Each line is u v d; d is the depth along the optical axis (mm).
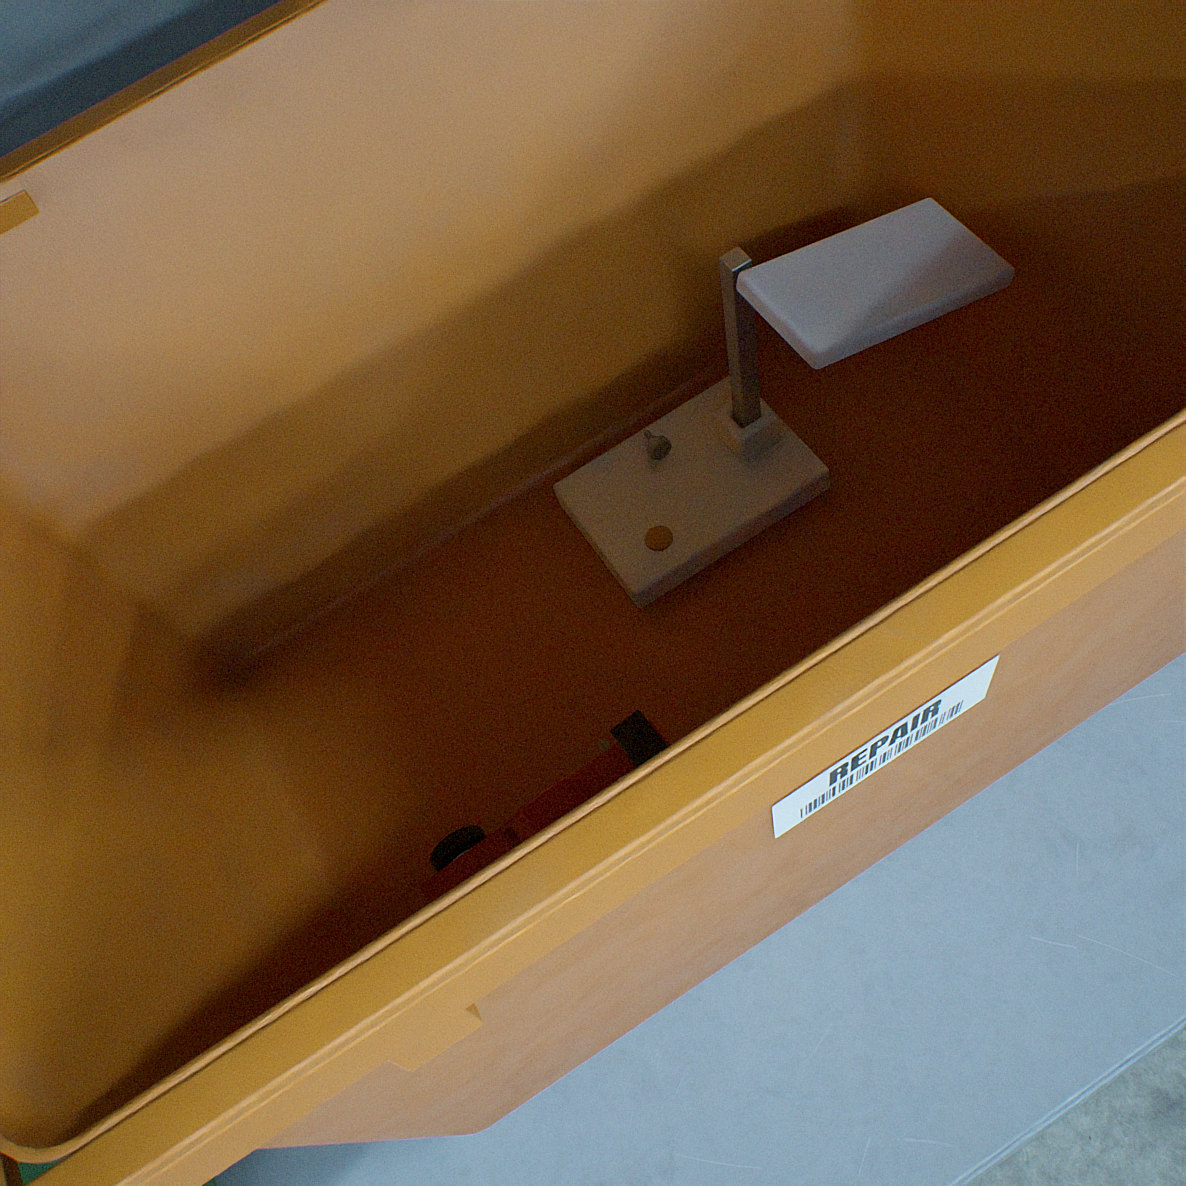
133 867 437
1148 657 547
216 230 530
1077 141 528
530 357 665
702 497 676
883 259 569
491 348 648
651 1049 557
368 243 571
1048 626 402
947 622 298
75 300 519
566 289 647
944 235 580
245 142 511
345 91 518
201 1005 417
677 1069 551
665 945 458
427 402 650
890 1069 532
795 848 451
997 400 683
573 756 634
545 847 291
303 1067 278
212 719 623
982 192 603
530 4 533
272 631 705
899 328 550
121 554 617
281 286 563
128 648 578
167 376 564
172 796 511
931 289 557
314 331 587
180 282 537
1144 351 558
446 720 661
